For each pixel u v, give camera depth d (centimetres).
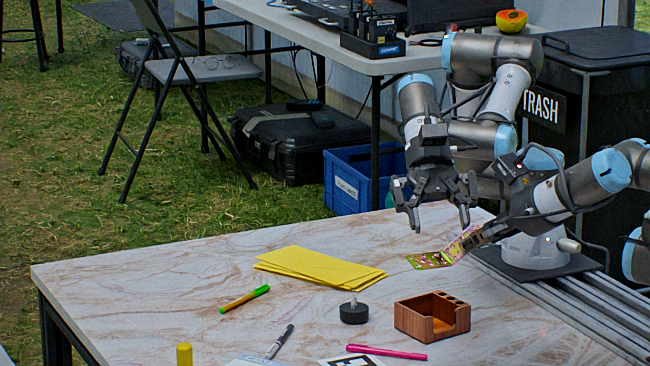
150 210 553.4
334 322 262.8
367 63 456.4
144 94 716.9
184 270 287.0
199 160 613.5
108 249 514.2
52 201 563.8
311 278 280.3
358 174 522.3
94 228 534.7
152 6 540.7
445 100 587.0
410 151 243.0
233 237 304.6
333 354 249.9
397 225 311.2
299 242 301.7
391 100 627.9
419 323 253.3
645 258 235.4
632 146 221.2
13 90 725.1
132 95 589.1
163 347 252.8
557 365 245.5
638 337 253.7
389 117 631.3
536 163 272.6
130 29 857.2
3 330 448.2
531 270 276.3
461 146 246.1
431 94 250.1
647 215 236.6
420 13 491.2
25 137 646.8
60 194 571.8
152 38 585.6
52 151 626.5
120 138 585.1
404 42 461.0
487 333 258.0
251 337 256.7
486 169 277.5
